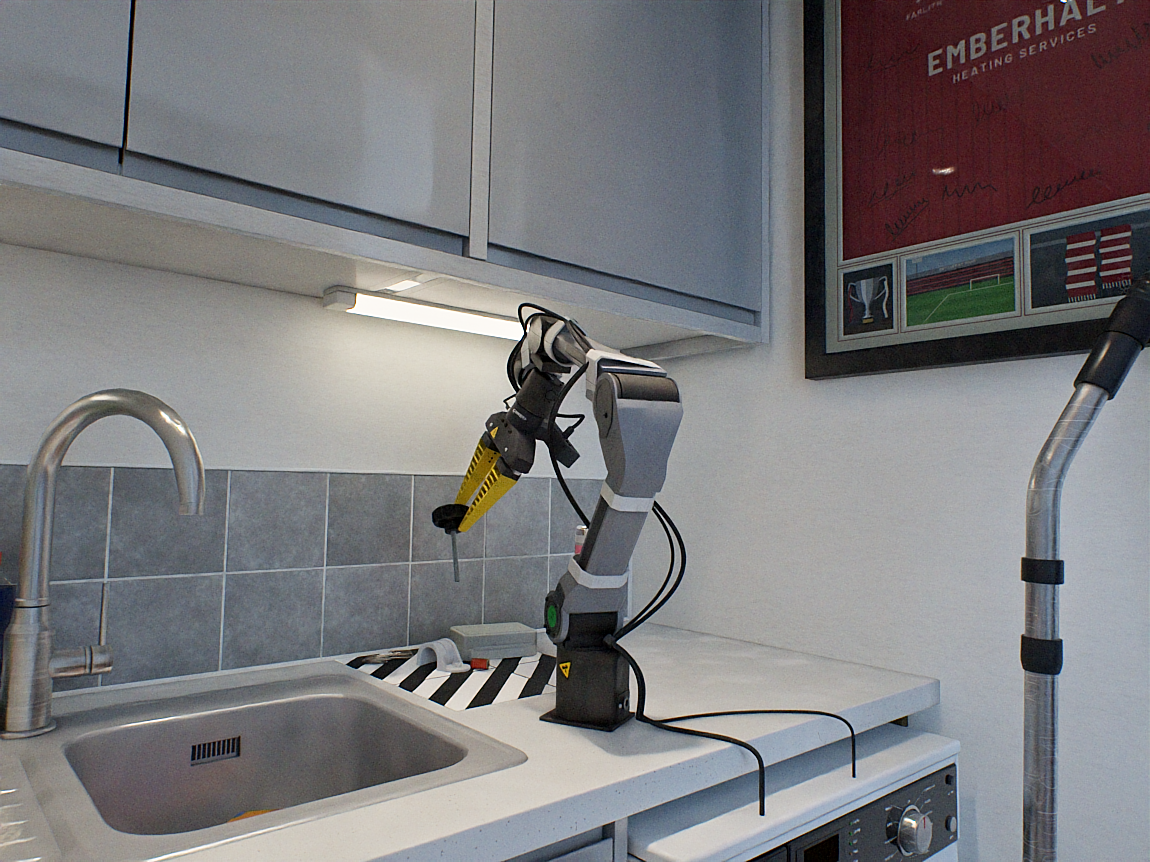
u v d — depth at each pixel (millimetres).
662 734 906
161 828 914
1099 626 1048
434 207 993
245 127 845
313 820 659
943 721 1193
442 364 1421
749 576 1476
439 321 1304
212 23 827
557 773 778
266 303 1220
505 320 1386
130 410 853
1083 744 1053
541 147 1111
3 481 990
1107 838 1027
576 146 1154
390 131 958
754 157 1437
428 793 722
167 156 793
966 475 1189
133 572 1080
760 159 1449
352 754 1031
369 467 1320
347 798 703
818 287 1360
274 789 999
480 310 1345
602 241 1180
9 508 993
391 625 1325
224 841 614
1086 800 1047
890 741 1122
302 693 1047
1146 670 1006
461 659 1270
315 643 1240
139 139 777
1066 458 851
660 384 859
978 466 1177
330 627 1256
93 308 1069
